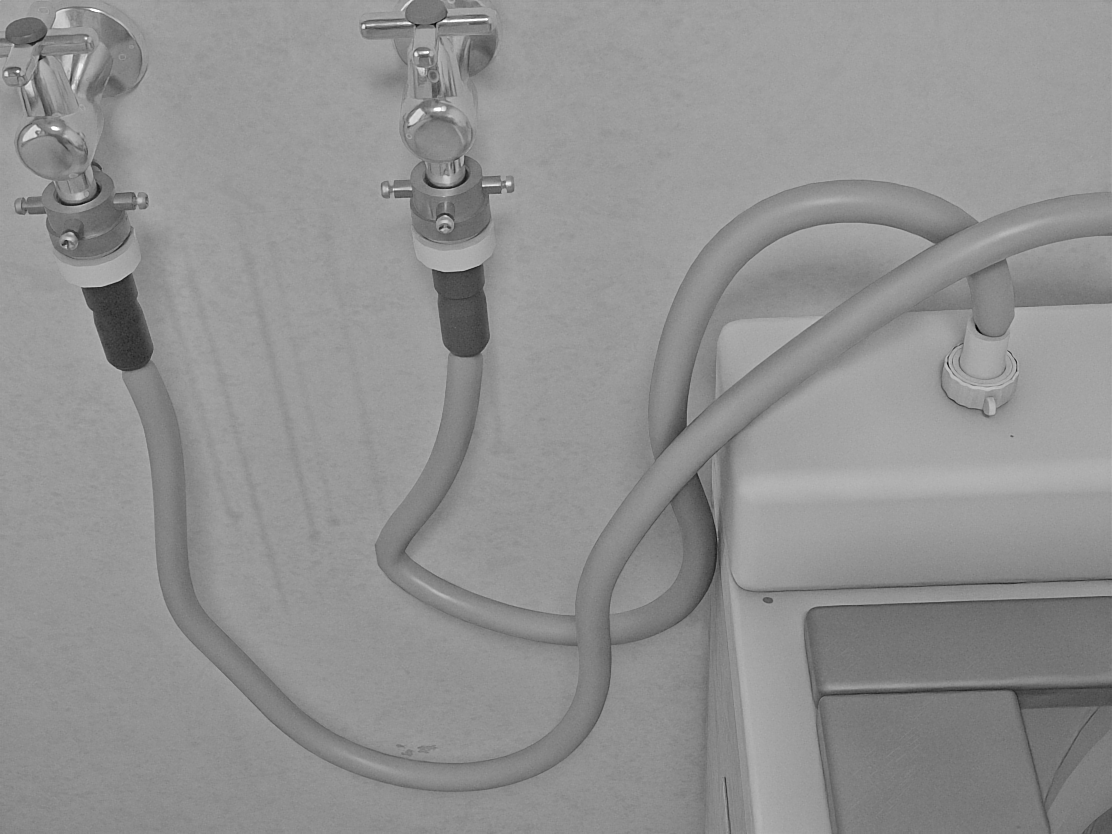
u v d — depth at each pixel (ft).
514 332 2.922
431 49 2.136
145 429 2.742
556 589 3.443
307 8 2.452
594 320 2.902
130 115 2.588
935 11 2.459
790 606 2.469
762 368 2.275
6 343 2.937
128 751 3.874
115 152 2.639
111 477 3.191
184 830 4.129
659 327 2.914
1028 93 2.564
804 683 2.366
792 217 2.155
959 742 2.189
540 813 4.077
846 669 2.285
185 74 2.534
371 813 4.075
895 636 2.322
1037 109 2.585
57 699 3.722
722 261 2.201
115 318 2.540
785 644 2.418
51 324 2.904
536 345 2.944
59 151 2.285
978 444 2.332
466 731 3.819
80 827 4.118
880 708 2.235
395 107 2.579
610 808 4.061
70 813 4.070
